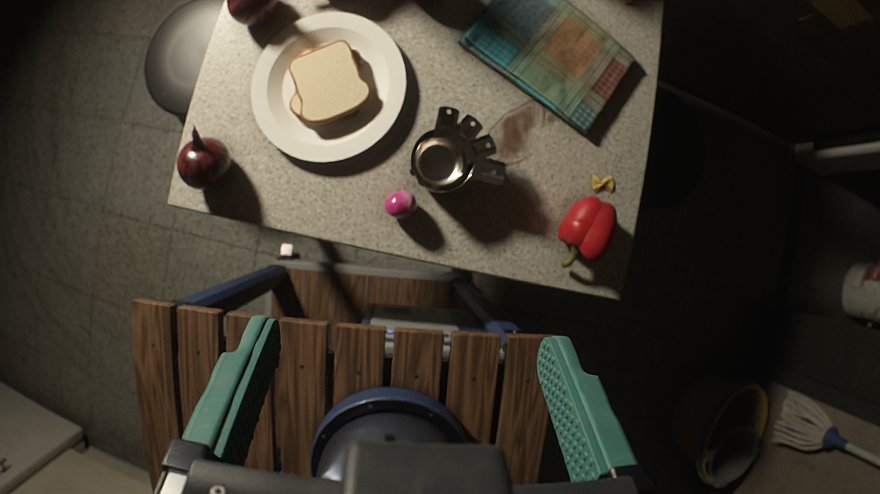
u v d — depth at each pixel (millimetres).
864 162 1229
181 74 858
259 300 1329
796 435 1050
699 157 997
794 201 1538
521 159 651
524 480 567
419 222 638
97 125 1235
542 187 656
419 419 493
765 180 1521
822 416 1007
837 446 901
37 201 1209
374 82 622
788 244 1540
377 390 526
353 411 496
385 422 472
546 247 659
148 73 844
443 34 631
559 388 160
